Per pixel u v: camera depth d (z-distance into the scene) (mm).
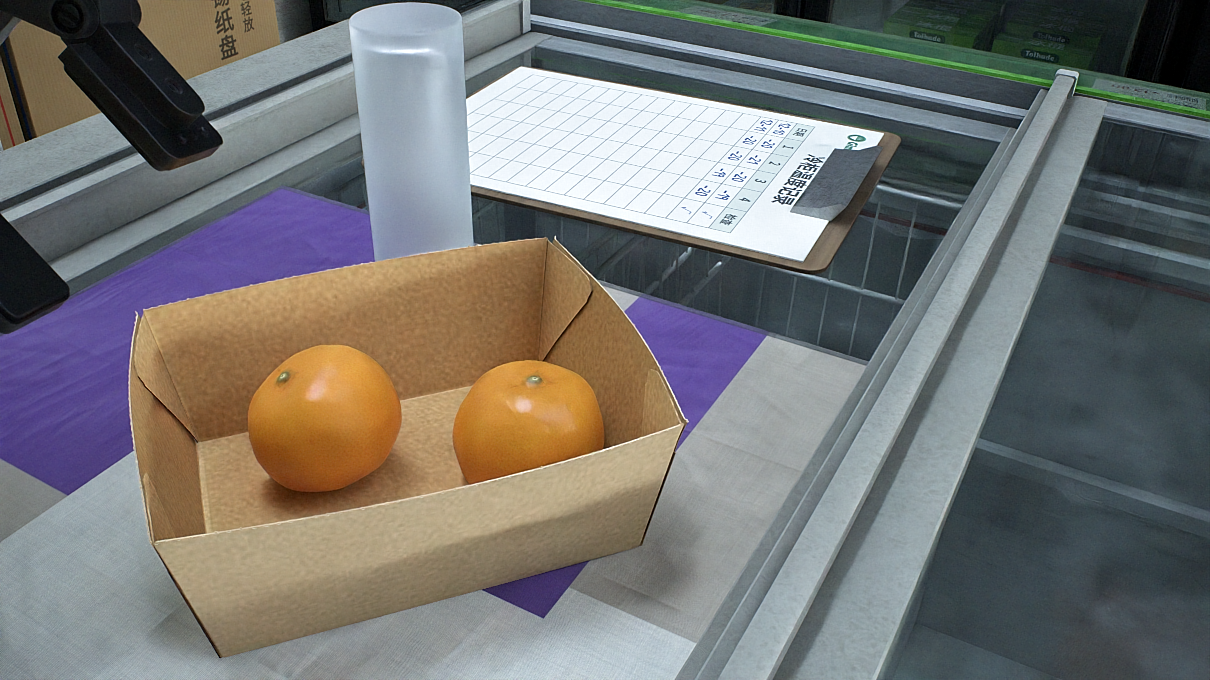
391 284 449
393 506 319
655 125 738
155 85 275
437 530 336
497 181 654
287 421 381
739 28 852
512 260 461
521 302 469
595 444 395
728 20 883
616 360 417
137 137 272
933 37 1891
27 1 265
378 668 343
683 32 877
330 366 391
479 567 361
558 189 646
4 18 300
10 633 351
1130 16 2119
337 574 335
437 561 349
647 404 388
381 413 395
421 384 467
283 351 439
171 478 373
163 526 325
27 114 1543
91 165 604
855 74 820
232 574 318
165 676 338
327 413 381
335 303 443
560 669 345
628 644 354
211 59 1812
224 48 1830
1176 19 1594
